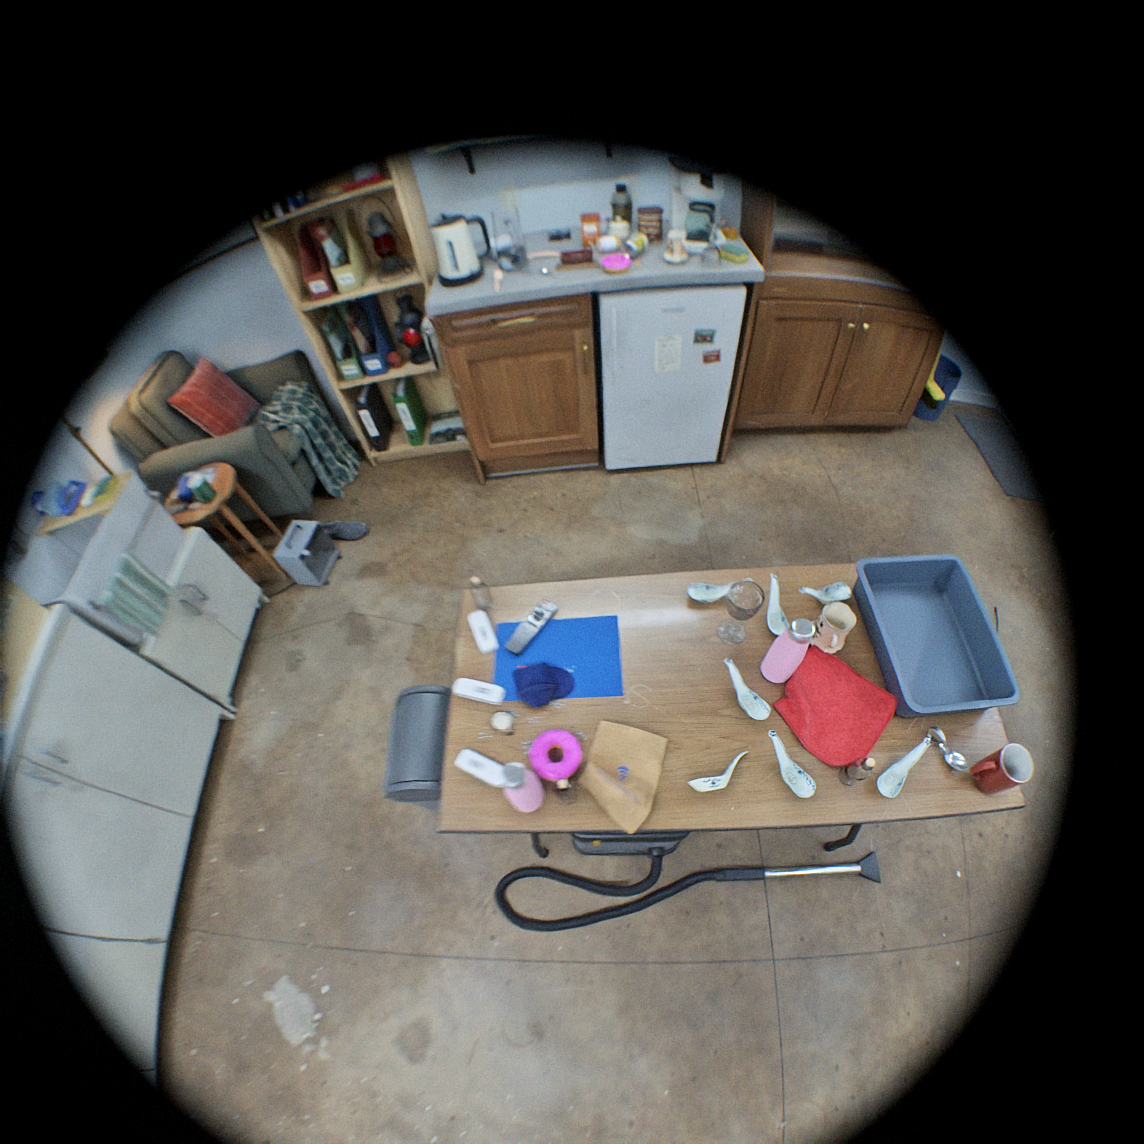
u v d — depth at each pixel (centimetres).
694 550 207.4
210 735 189.0
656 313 162.9
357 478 262.8
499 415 207.8
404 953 155.1
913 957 130.8
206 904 171.2
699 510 216.6
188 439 210.8
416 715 137.2
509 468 241.9
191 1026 151.7
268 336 219.3
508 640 113.7
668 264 152.3
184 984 158.8
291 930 163.1
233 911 168.7
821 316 172.9
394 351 224.9
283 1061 144.0
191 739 178.7
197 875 176.7
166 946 163.6
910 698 85.5
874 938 135.6
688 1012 136.1
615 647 108.6
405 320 197.8
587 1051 135.5
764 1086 123.7
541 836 165.3
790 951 138.6
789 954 138.3
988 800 82.1
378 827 175.1
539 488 237.3
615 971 144.2
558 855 161.8
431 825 172.6
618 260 153.5
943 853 141.8
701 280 150.1
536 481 239.7
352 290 181.3
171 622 170.7
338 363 211.3
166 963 162.1
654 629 109.2
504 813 96.2
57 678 124.4
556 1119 128.3
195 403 201.2
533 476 241.6
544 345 178.7
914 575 101.9
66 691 127.5
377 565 231.2
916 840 145.3
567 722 102.6
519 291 156.8
